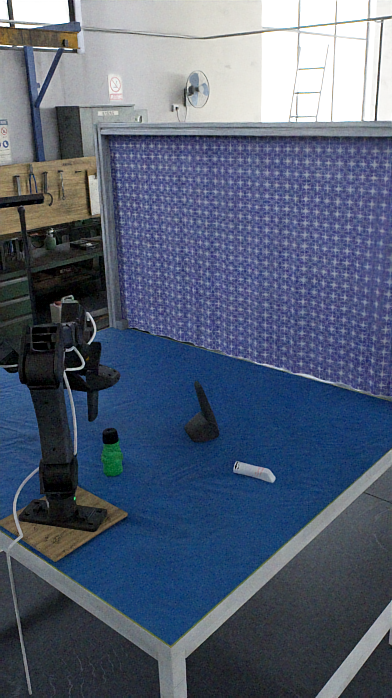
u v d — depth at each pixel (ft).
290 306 7.078
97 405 6.176
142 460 5.567
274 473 5.312
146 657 7.294
